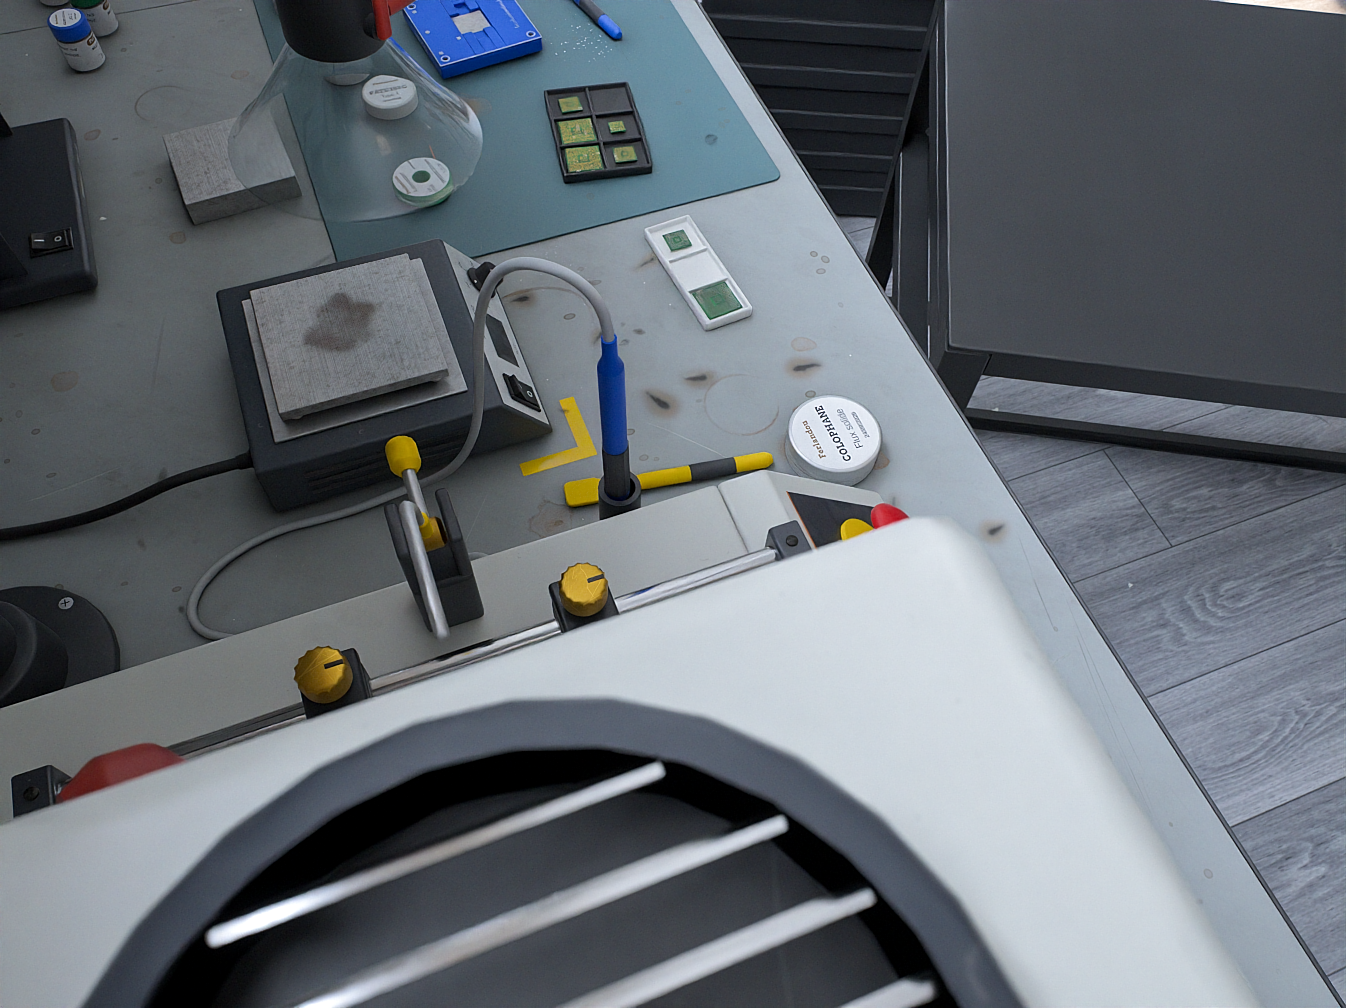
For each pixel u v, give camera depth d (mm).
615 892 85
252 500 646
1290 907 1321
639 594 479
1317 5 2325
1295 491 1650
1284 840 1365
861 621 113
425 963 81
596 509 653
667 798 98
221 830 99
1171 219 885
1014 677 110
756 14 1588
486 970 90
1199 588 1553
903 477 675
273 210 774
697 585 484
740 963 91
